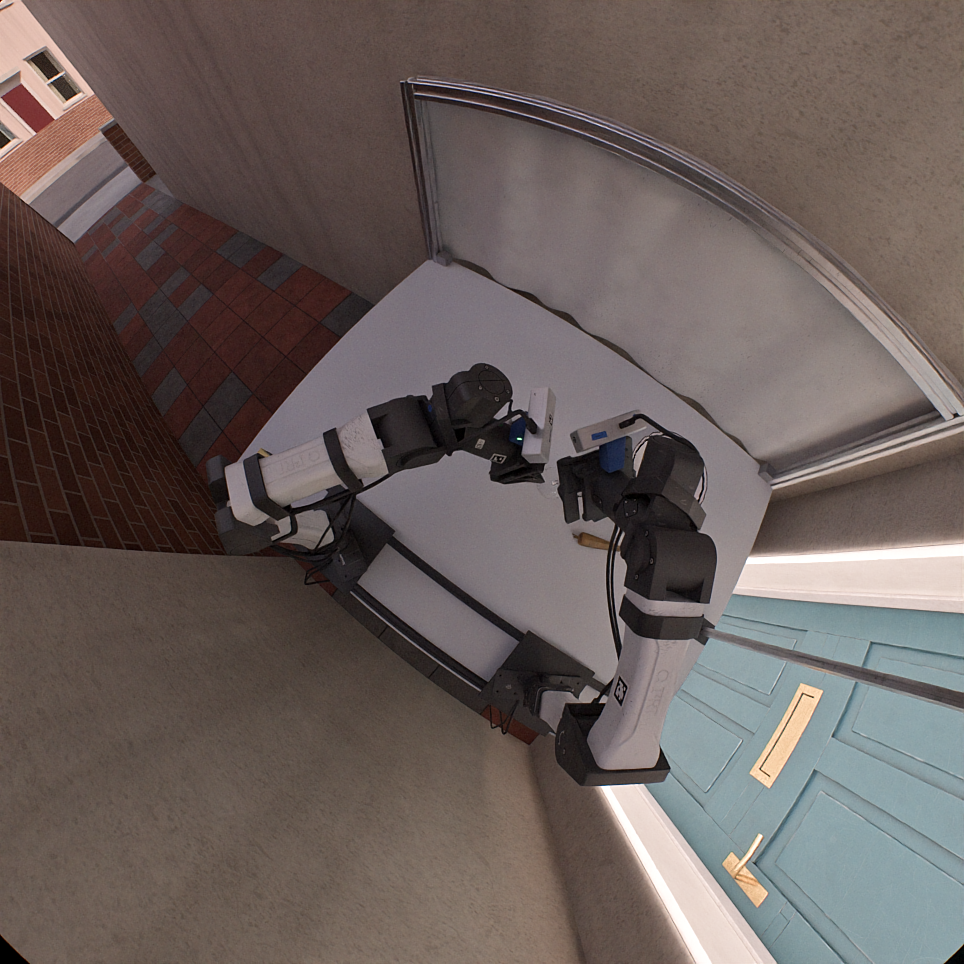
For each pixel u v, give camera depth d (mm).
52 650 261
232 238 2133
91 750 214
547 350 893
